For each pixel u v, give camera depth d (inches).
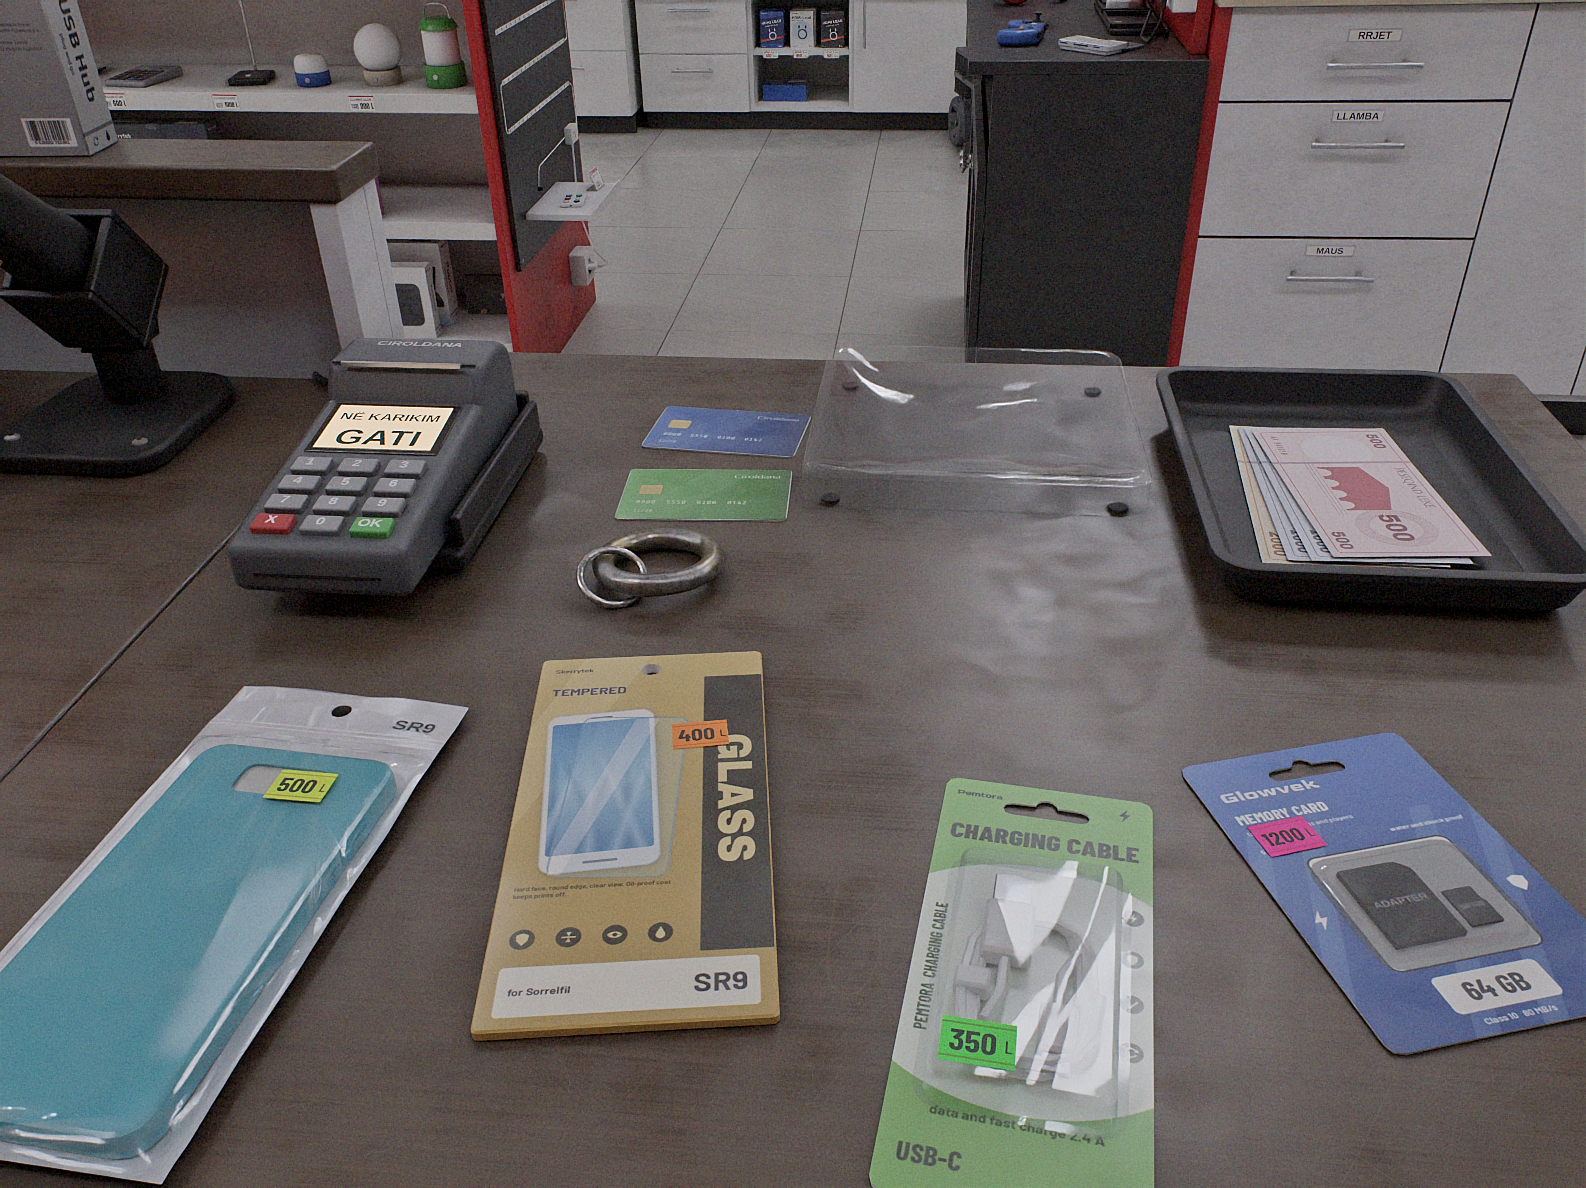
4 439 27.83
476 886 17.04
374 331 31.09
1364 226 102.35
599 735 19.37
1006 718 19.81
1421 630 21.60
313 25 118.82
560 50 126.35
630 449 27.96
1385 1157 13.53
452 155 123.72
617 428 28.87
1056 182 102.18
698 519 25.22
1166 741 19.28
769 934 16.00
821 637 21.76
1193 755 19.00
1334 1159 13.52
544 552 24.32
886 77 203.49
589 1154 13.72
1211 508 23.25
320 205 28.93
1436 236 102.19
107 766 19.28
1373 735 19.23
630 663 20.93
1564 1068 14.41
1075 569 23.44
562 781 18.51
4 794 18.80
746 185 183.77
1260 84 97.72
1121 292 106.25
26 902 16.99
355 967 15.93
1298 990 15.36
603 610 22.59
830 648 21.48
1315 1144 13.67
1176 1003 15.23
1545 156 98.34
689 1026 14.99
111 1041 14.60
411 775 18.82
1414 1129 13.80
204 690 20.84
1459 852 17.16
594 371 31.64
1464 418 26.71
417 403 25.02
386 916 16.63
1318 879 16.79
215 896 16.44
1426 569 21.35
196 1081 14.46
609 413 29.55
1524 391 29.53
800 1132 13.88
